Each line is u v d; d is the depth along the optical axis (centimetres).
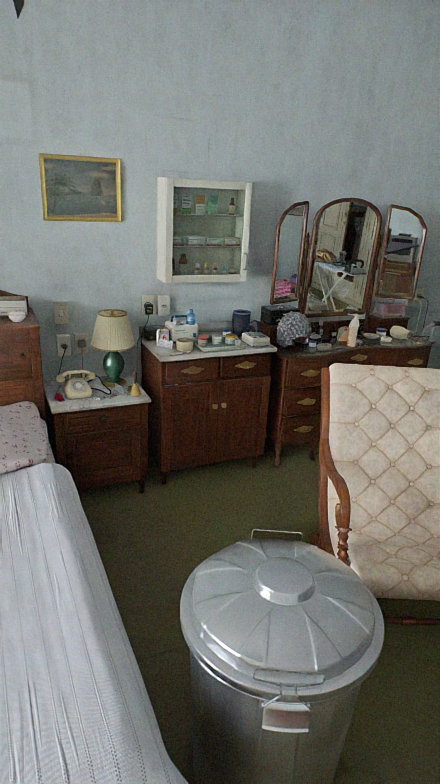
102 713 122.9
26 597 156.2
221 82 284.9
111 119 269.7
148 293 311.0
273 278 324.0
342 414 245.8
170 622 222.2
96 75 259.9
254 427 327.6
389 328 376.4
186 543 270.4
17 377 263.3
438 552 213.8
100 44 255.9
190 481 325.2
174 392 295.4
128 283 304.0
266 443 377.6
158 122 279.3
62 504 198.9
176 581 244.8
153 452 321.3
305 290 347.9
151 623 221.2
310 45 297.0
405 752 176.7
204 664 127.5
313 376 322.9
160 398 296.2
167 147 285.7
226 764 139.9
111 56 259.6
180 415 302.7
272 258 335.9
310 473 342.2
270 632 126.7
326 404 253.4
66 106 259.5
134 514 290.7
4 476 215.9
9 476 215.8
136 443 295.1
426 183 363.2
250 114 297.4
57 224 277.3
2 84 245.8
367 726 184.4
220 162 300.3
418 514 237.8
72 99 259.5
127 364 321.9
